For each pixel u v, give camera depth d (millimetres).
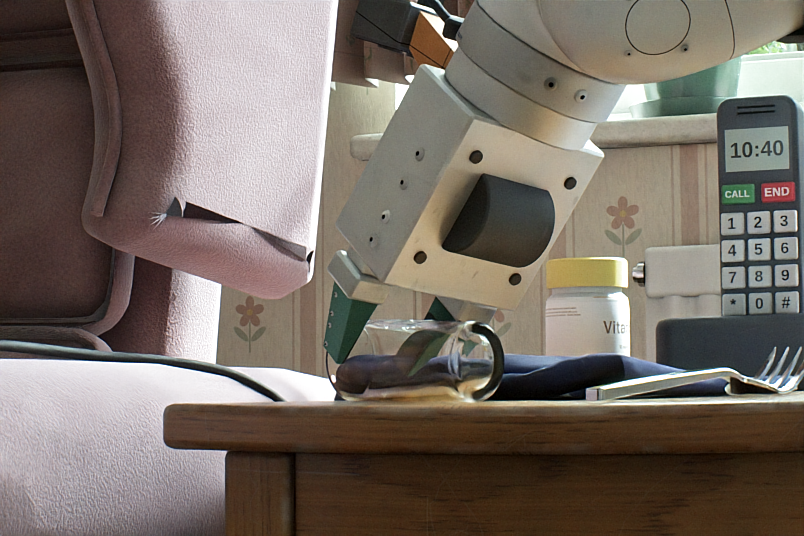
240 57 1181
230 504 805
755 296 1131
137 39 1117
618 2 750
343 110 1932
